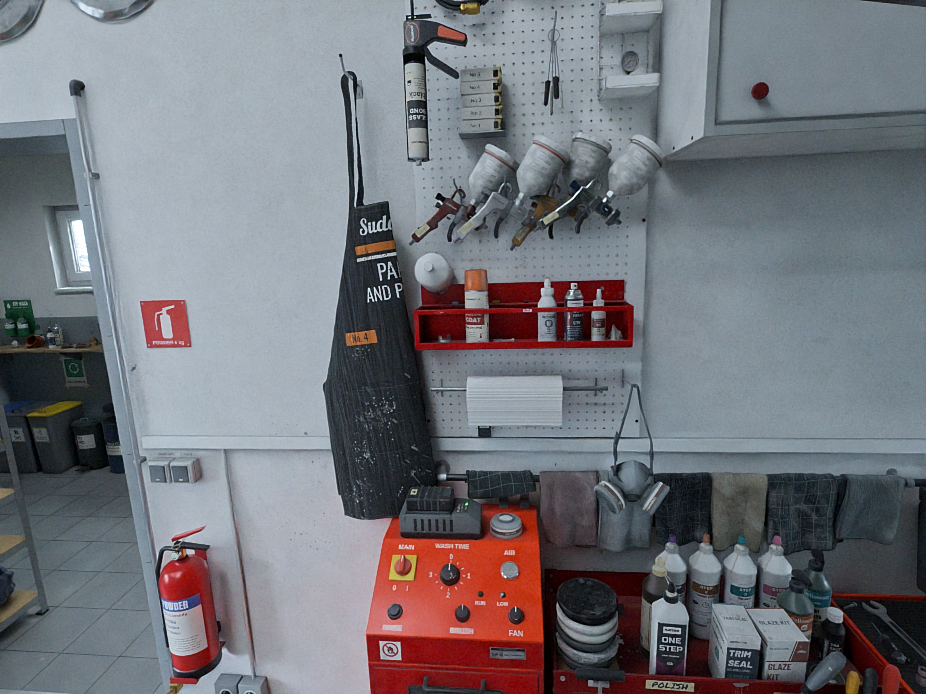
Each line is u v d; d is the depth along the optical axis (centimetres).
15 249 448.7
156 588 182.6
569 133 137.8
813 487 144.0
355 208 141.0
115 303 163.1
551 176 128.6
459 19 134.9
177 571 164.2
